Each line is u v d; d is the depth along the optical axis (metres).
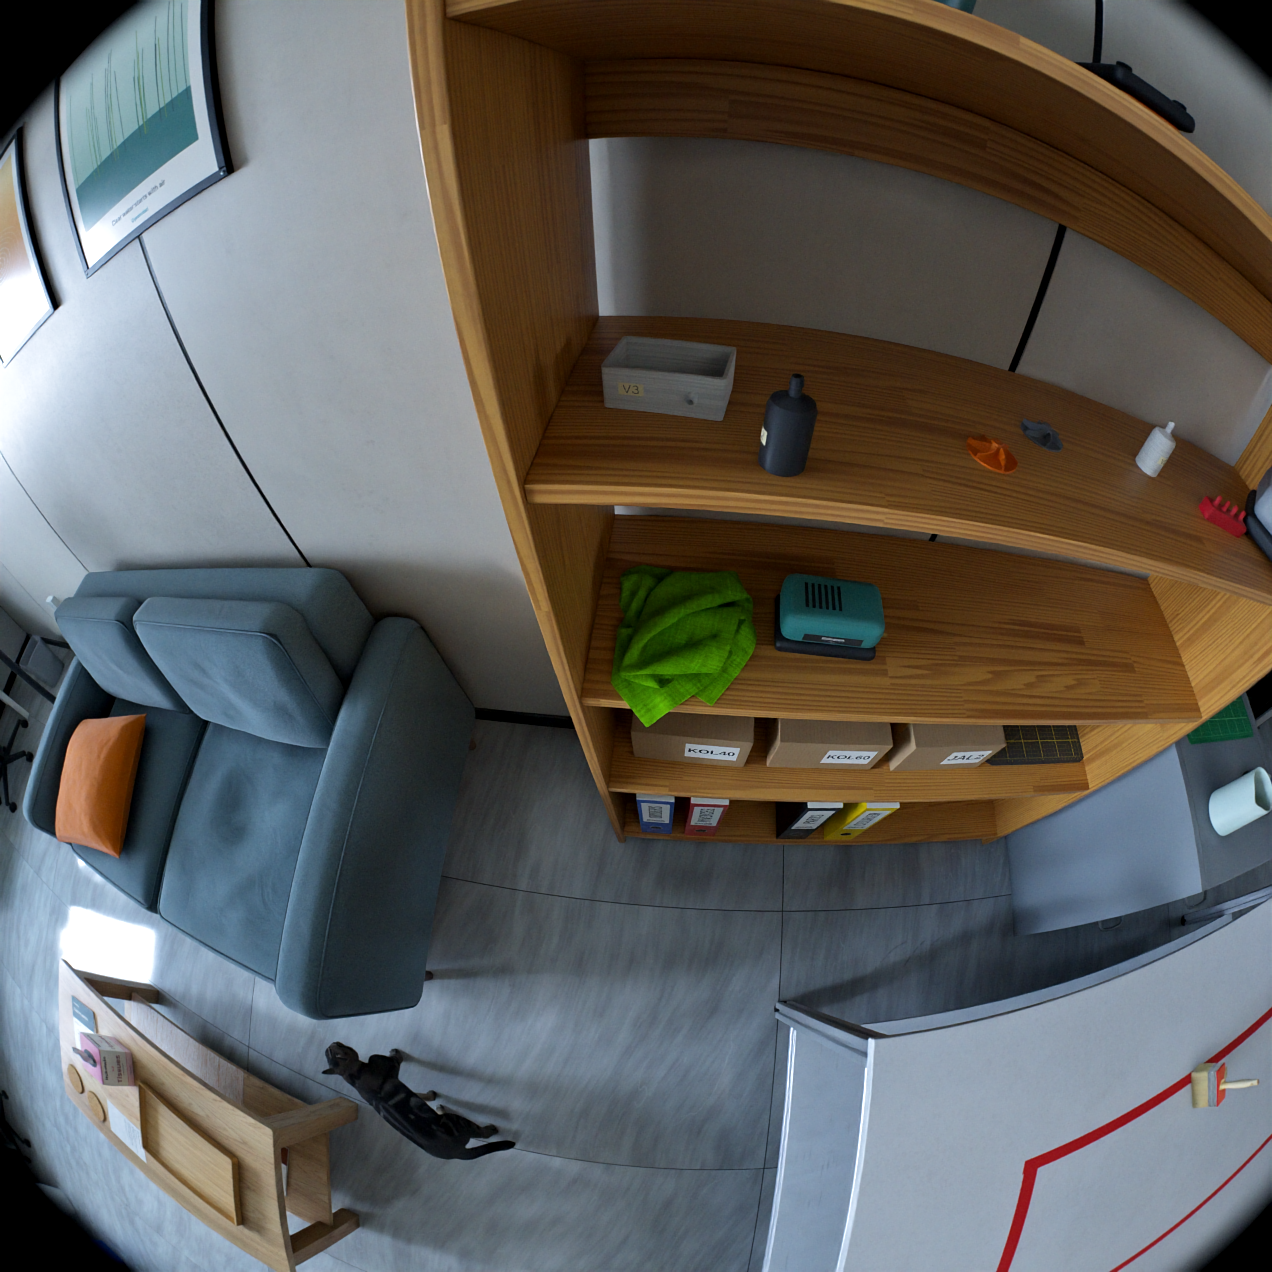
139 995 0.780
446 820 1.140
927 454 0.368
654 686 0.605
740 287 0.482
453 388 0.610
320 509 0.807
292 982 0.586
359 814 0.788
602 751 0.816
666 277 0.479
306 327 0.505
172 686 0.920
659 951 1.164
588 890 1.251
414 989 0.898
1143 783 0.773
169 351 0.479
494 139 0.178
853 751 0.845
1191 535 0.345
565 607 0.501
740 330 0.485
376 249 0.429
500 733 1.495
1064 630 0.665
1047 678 0.618
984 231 0.364
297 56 0.173
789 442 0.317
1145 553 0.322
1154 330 0.376
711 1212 0.732
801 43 0.159
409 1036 0.990
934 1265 0.248
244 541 0.884
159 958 0.948
